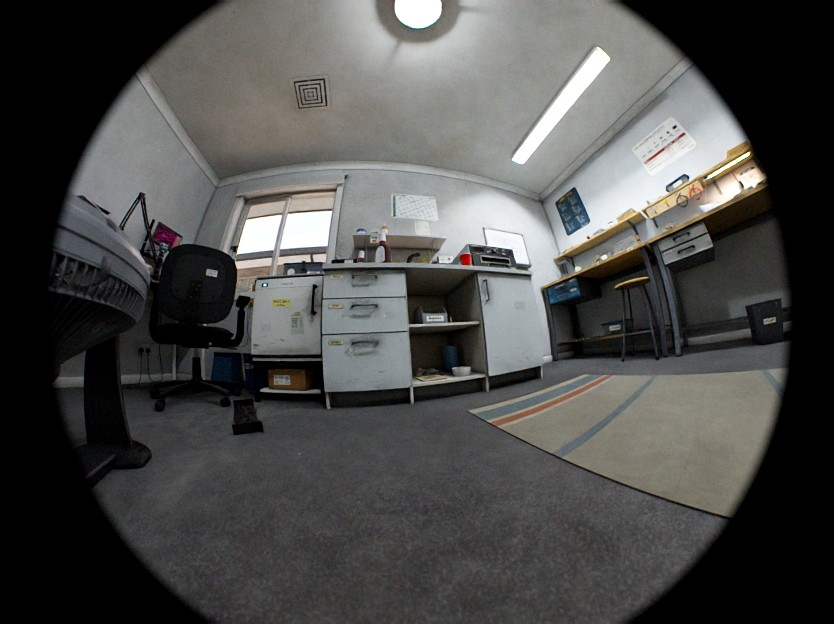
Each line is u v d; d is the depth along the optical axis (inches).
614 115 33.47
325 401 38.72
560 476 10.23
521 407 28.19
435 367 63.20
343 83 35.76
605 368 40.06
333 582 3.72
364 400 38.81
